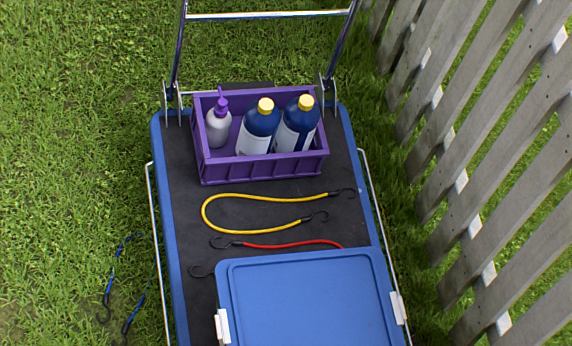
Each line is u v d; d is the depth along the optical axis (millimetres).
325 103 2656
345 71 2927
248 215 2455
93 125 2722
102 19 2898
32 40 2814
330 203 2509
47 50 2787
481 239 2311
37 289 2478
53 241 2521
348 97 2901
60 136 2694
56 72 2768
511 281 2180
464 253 2408
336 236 2467
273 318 2131
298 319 2139
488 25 2201
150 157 2702
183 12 2264
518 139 2102
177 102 2551
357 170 2571
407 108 2704
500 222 2210
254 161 2400
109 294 2501
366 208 2521
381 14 2852
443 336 2562
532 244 2075
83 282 2501
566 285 1955
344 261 2224
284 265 2195
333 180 2543
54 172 2625
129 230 2594
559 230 1965
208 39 2929
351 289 2194
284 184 2514
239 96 2487
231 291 2137
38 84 2751
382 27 2886
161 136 2526
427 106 2613
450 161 2450
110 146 2700
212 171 2422
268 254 2413
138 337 2457
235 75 2883
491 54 2214
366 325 2158
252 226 2443
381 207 2719
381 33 2911
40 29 2832
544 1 1962
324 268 2208
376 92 2867
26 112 2705
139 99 2791
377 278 2208
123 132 2728
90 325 2444
